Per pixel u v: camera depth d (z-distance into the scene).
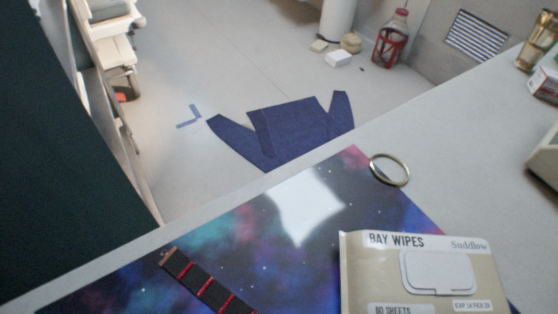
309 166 0.404
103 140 0.399
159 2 2.842
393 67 2.308
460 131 0.484
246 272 0.300
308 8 2.967
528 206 0.386
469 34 1.808
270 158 1.552
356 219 0.353
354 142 0.443
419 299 0.247
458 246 0.285
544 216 0.376
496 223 0.363
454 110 0.523
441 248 0.282
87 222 0.489
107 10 1.130
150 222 0.609
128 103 1.764
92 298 0.264
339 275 0.305
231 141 1.601
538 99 0.591
